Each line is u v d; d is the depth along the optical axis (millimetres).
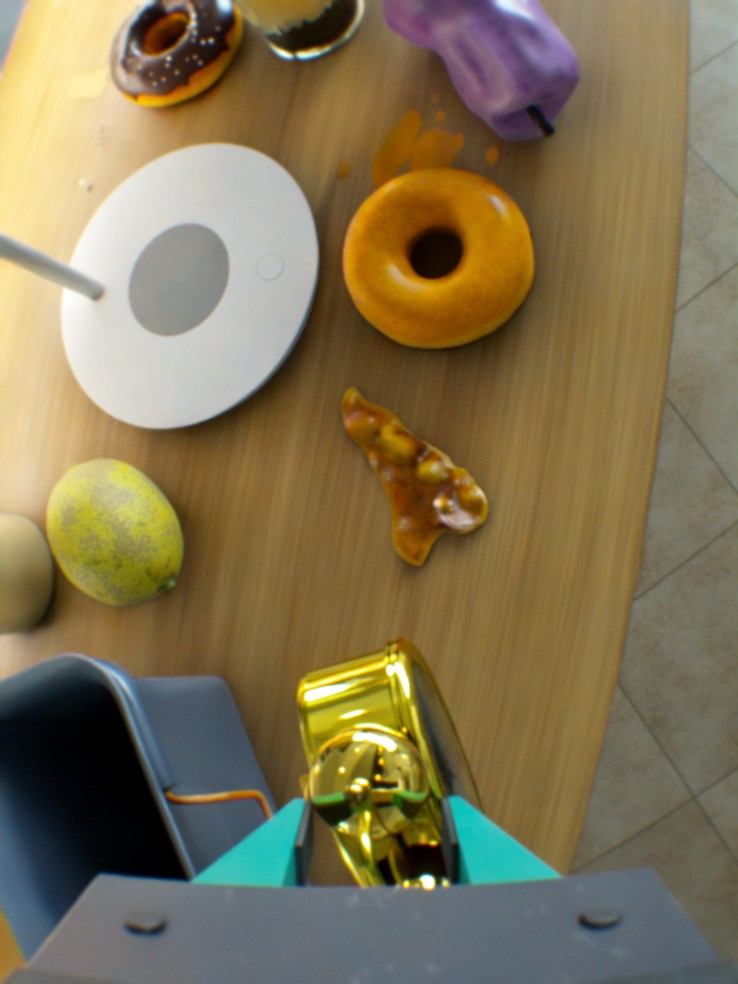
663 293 420
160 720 383
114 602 451
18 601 489
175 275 497
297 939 100
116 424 520
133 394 498
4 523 497
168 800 343
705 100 1289
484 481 442
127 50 505
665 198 424
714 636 1212
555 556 426
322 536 467
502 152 456
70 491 446
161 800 329
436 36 418
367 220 431
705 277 1268
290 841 180
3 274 570
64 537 439
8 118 593
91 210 548
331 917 107
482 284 409
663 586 1246
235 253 484
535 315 442
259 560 478
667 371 418
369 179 481
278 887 117
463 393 450
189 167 504
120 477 453
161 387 491
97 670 346
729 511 1224
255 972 90
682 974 82
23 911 357
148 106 544
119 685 353
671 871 1185
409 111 478
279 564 474
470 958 93
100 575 437
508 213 413
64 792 417
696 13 1304
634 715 1238
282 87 509
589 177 439
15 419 550
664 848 1195
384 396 464
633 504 416
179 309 493
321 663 460
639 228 427
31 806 392
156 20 512
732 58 1277
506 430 441
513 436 439
